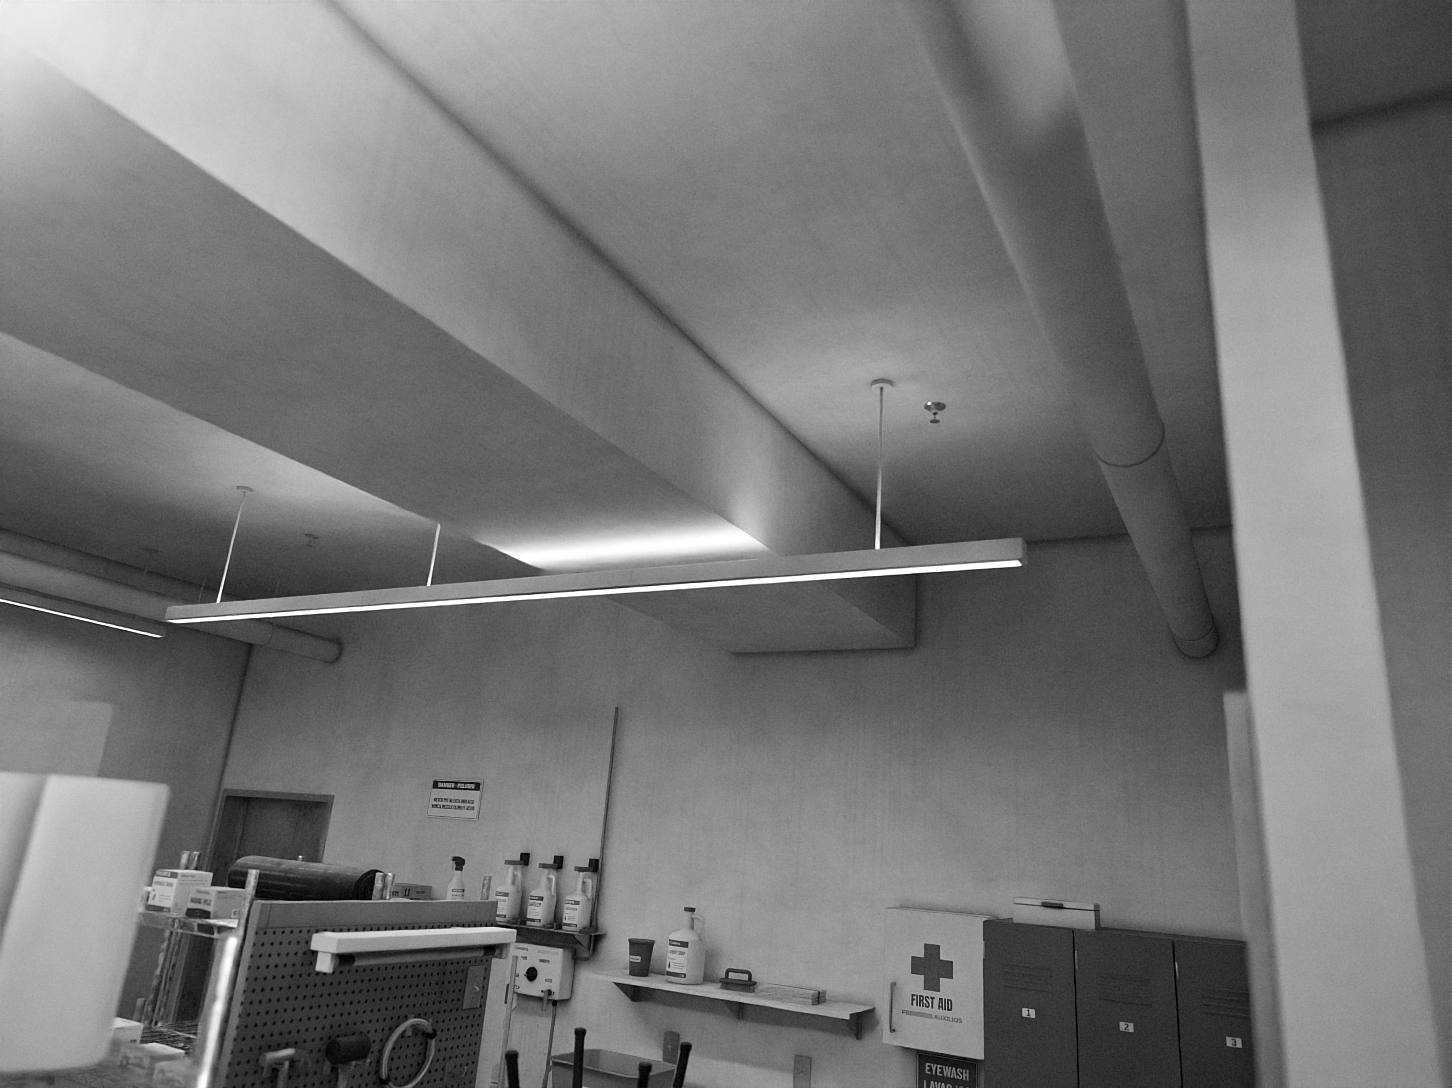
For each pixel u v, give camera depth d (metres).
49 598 4.897
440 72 1.833
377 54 1.777
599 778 4.832
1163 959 3.088
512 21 1.705
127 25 1.368
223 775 6.177
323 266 1.684
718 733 4.594
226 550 5.289
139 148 1.419
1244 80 1.039
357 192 1.708
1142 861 3.597
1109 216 2.085
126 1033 2.512
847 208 2.125
